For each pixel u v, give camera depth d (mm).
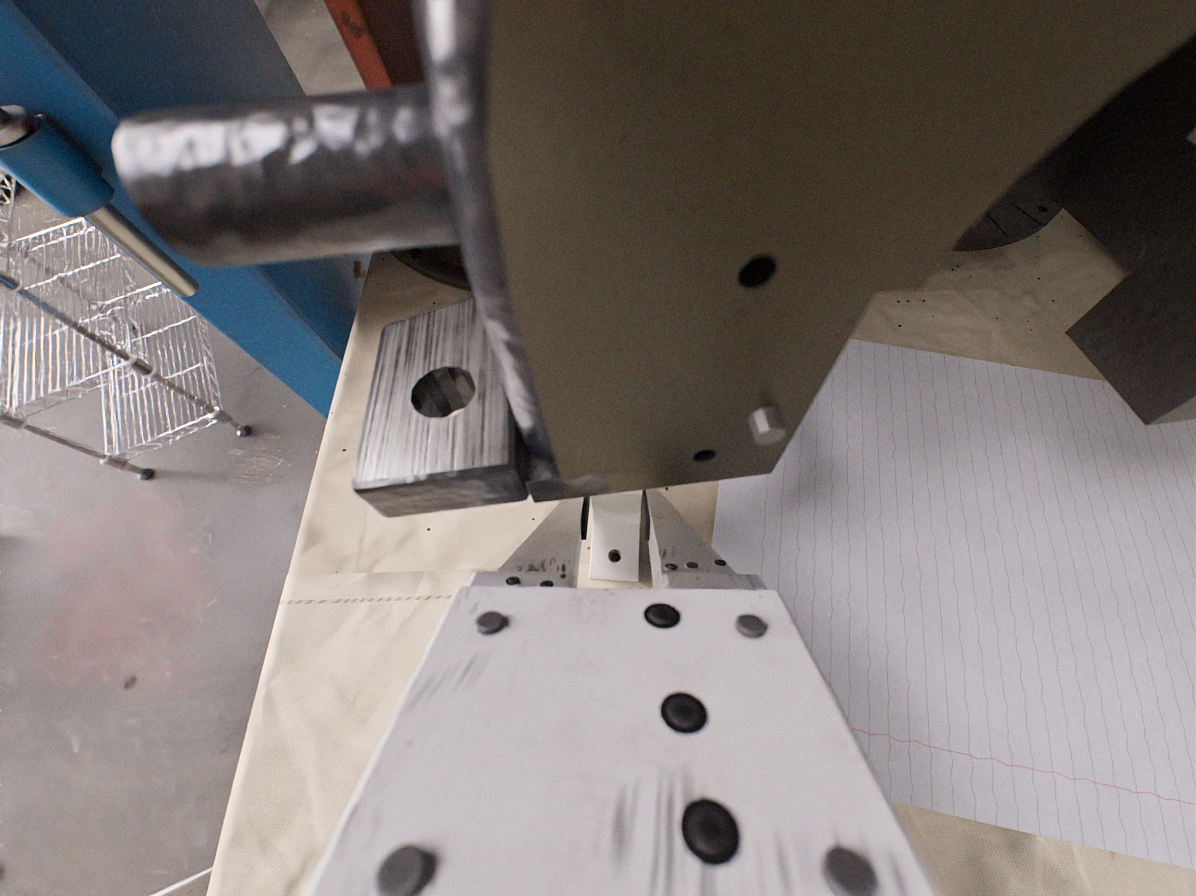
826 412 241
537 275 57
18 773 815
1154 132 143
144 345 1239
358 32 144
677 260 58
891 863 58
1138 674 184
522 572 127
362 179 57
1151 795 167
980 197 56
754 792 66
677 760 70
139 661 897
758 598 107
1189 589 199
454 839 60
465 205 55
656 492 194
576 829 61
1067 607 196
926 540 210
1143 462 227
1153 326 117
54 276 1077
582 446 94
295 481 1062
